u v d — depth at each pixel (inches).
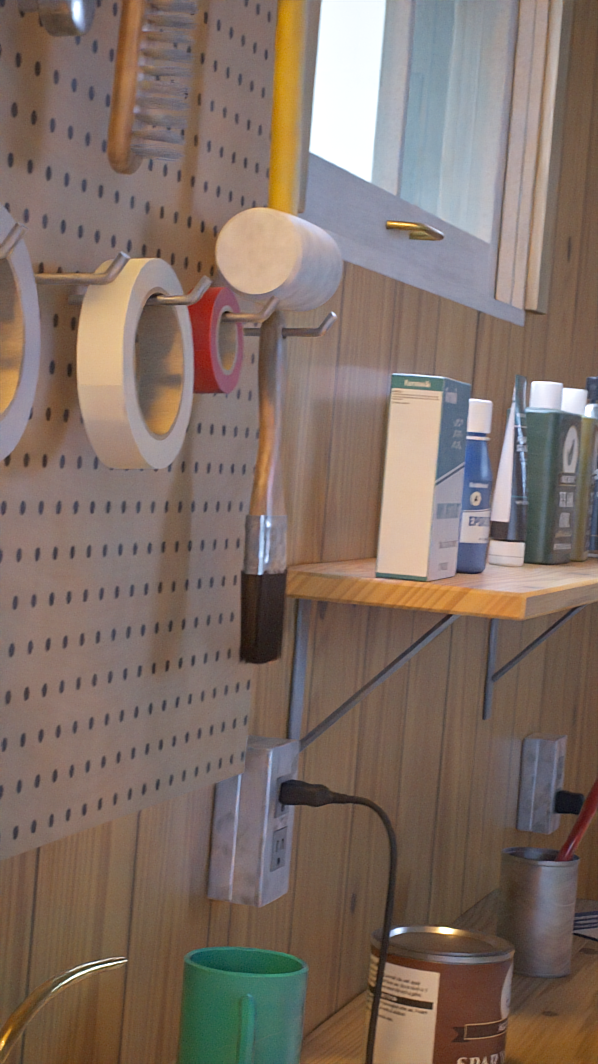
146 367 51.26
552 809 111.07
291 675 72.62
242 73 59.79
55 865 55.06
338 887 80.42
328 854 78.76
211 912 66.93
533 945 89.44
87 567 52.50
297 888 75.43
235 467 62.08
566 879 89.67
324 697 76.53
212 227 58.61
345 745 79.64
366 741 82.36
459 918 99.76
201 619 60.49
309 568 70.07
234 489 62.16
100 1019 58.91
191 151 56.64
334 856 79.54
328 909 79.40
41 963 54.75
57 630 51.12
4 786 49.06
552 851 92.12
